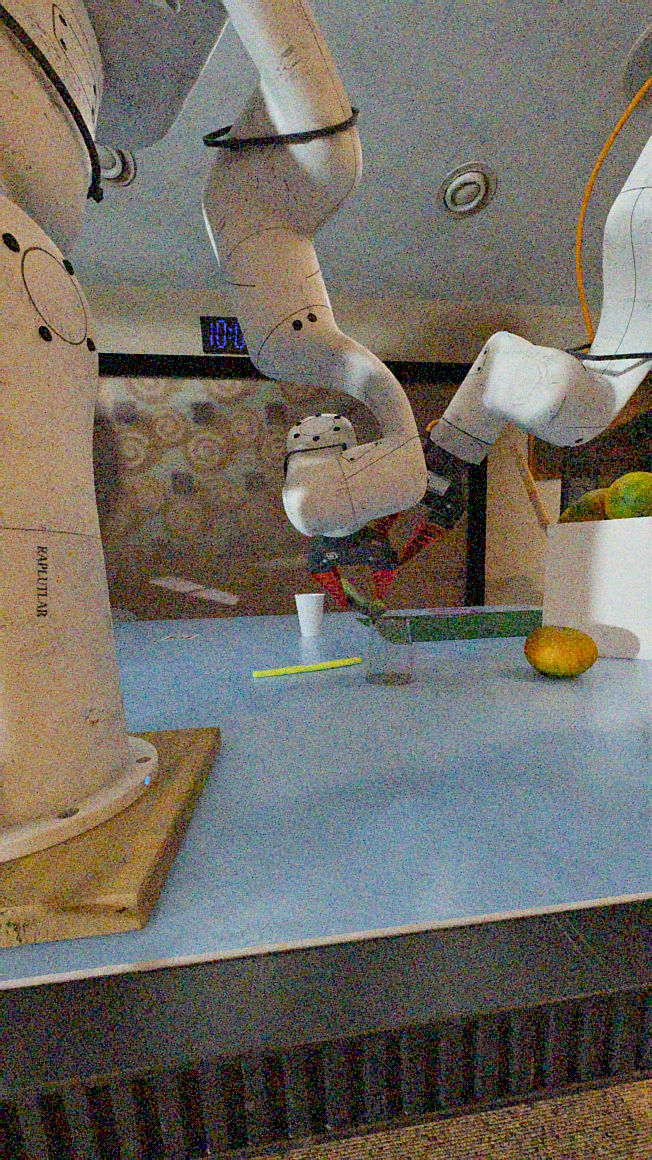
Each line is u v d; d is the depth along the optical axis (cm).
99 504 184.3
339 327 185.7
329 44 96.6
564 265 169.6
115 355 173.0
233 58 98.6
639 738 30.8
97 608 20.8
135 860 16.7
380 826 21.1
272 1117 12.2
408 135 117.2
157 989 13.3
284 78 24.7
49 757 18.7
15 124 17.8
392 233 150.8
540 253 162.7
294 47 24.1
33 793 18.4
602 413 41.4
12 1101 11.2
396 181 130.9
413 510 202.0
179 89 27.6
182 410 182.2
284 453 190.4
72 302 18.3
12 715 17.6
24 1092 10.8
